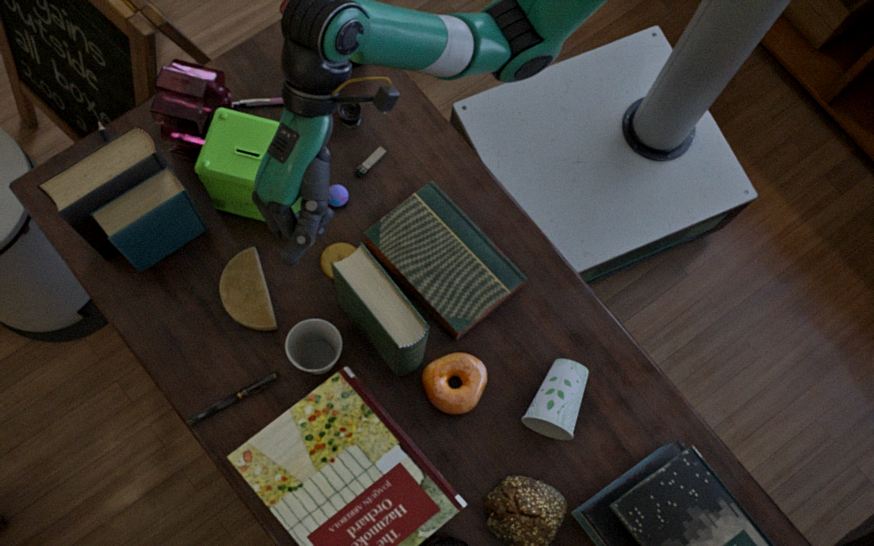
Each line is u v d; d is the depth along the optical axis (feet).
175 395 5.094
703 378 7.806
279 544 4.930
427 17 4.016
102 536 7.264
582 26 8.557
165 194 4.723
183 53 8.297
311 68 3.579
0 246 5.852
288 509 4.315
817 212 8.221
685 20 8.625
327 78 3.611
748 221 8.169
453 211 5.248
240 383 5.127
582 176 7.138
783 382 7.831
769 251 8.110
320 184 3.781
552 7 4.260
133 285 5.232
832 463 7.684
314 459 4.376
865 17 8.308
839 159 8.357
